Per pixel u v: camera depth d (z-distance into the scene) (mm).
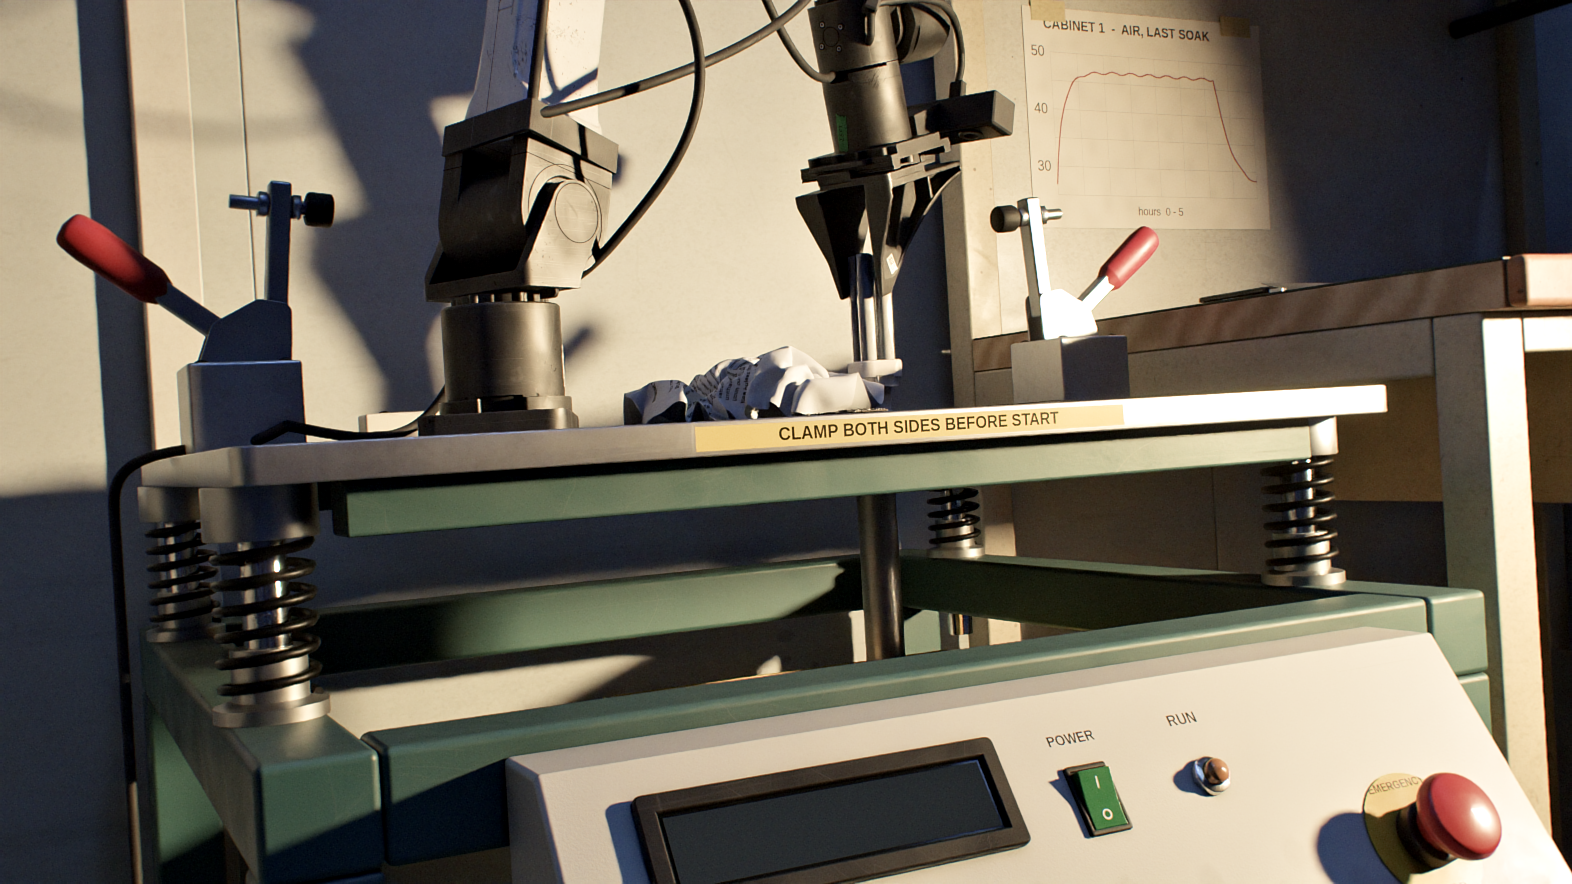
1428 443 1409
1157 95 1503
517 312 775
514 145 786
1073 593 1078
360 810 555
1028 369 1069
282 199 830
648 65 1312
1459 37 1692
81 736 1102
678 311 1320
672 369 1316
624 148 1300
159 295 801
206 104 1150
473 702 1231
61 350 1102
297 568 636
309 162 1183
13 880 1081
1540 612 1720
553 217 781
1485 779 703
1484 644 823
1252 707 679
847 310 1395
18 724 1084
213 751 655
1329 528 914
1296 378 1025
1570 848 1519
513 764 568
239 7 1162
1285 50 1582
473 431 704
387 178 1209
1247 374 1065
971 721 622
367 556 1196
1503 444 900
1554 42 1843
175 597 965
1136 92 1491
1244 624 750
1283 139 1579
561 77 811
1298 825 649
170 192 1111
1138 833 618
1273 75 1574
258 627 637
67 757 1098
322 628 1087
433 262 817
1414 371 938
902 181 1052
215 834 1052
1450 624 812
